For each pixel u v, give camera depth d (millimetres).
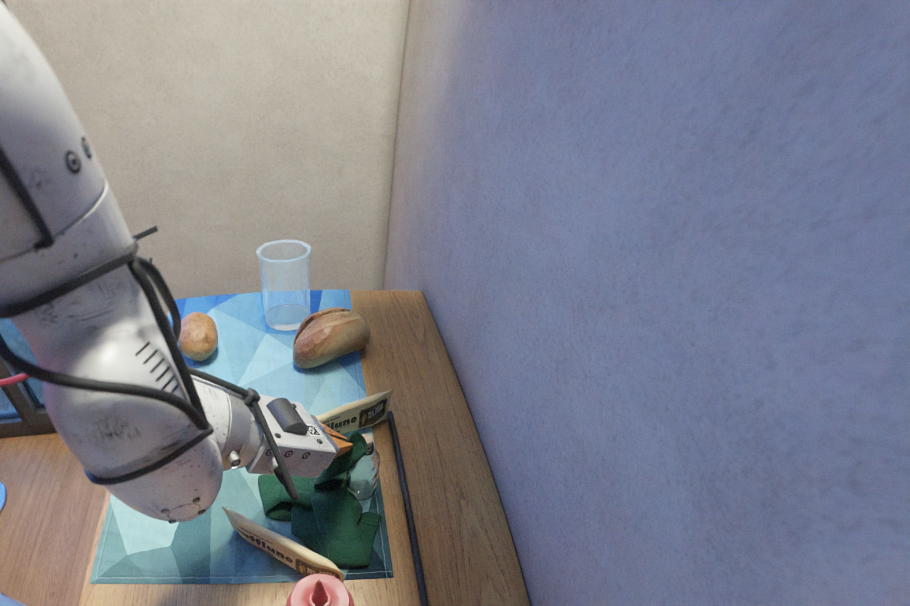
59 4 774
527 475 502
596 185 305
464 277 653
